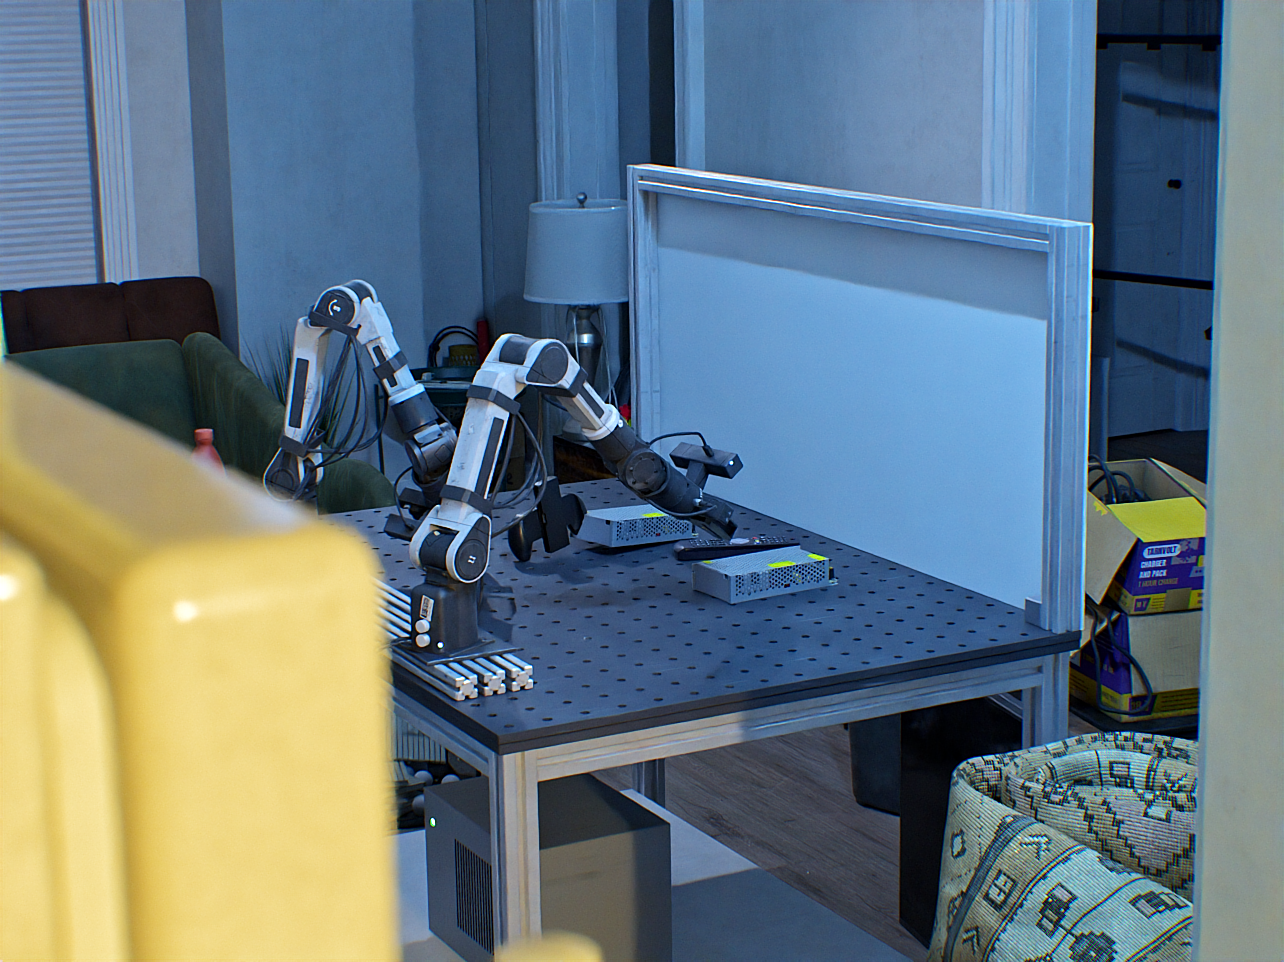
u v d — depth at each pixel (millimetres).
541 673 3197
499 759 2976
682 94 6690
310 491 3695
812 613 3469
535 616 3477
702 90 6640
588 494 4270
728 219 4085
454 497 3170
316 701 429
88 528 442
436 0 7737
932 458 3630
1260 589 1952
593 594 3593
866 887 4652
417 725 3205
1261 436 1930
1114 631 4169
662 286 4318
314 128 7267
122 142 7286
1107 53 8575
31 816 406
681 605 3523
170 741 418
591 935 3621
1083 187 5530
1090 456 4213
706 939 3825
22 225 7209
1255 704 1973
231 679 420
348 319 3572
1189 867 2834
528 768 2985
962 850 2948
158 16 7294
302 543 429
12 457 501
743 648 3298
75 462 493
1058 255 3254
